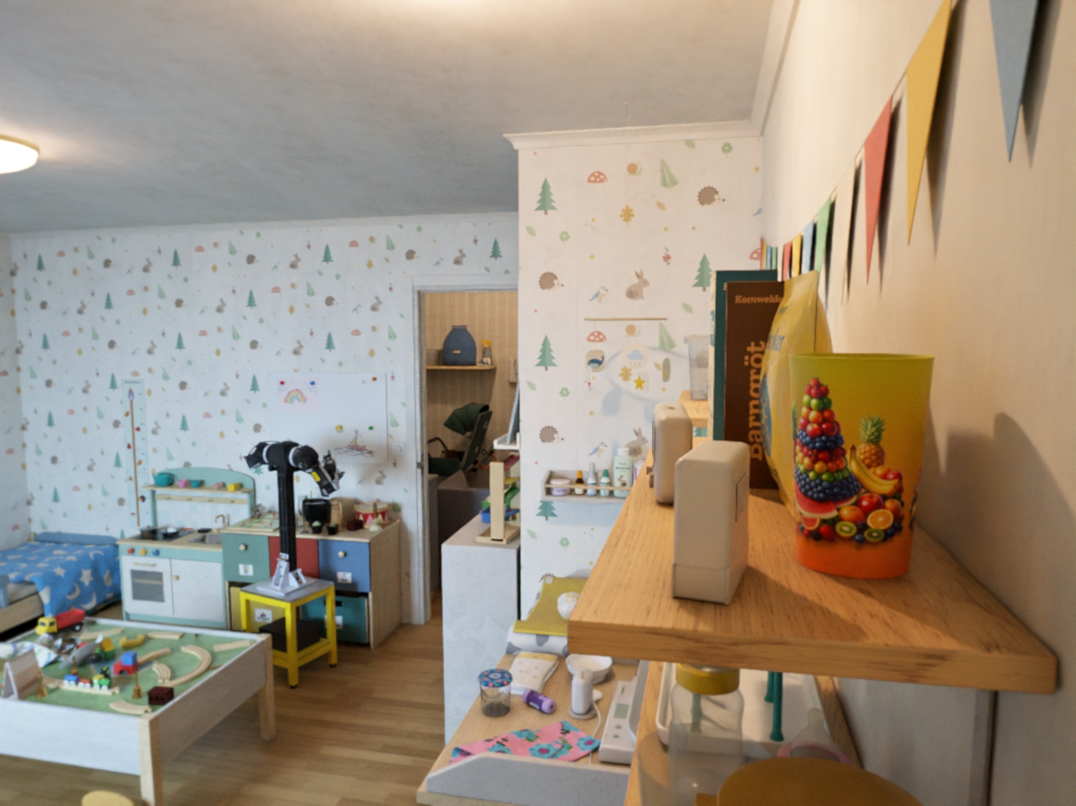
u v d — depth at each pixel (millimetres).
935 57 509
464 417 6151
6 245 5113
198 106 2210
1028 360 374
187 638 3403
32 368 5207
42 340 5166
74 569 4709
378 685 3941
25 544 5139
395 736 3449
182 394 4965
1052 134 350
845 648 349
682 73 1944
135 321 4989
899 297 636
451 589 2802
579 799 1480
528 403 2684
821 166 1107
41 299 5135
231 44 1724
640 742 780
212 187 3509
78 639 3316
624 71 1928
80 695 2870
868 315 760
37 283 5130
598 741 1717
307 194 3719
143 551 4684
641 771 729
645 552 488
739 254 2479
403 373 4613
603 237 2570
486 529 2914
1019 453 383
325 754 3302
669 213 2515
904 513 431
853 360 417
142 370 5014
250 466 4189
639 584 428
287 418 4801
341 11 1548
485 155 2885
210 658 3170
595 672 2001
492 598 2771
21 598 4390
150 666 3120
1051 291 350
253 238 4742
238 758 3269
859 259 811
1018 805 372
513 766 1504
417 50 1774
